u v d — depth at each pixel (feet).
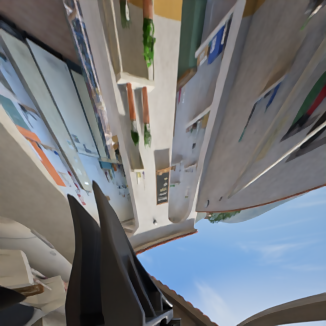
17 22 14.544
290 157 10.421
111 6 6.467
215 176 12.800
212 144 12.269
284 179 10.732
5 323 0.265
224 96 11.302
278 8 10.200
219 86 11.086
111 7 6.476
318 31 9.650
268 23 10.403
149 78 7.914
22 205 6.567
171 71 8.482
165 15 7.861
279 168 10.725
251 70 10.863
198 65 12.150
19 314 0.276
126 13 6.484
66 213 7.226
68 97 16.292
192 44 11.794
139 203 9.569
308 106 9.886
